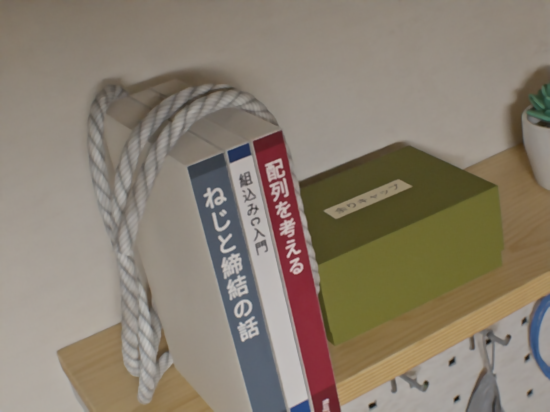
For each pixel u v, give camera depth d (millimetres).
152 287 642
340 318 656
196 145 493
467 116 873
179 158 481
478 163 892
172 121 488
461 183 702
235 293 506
